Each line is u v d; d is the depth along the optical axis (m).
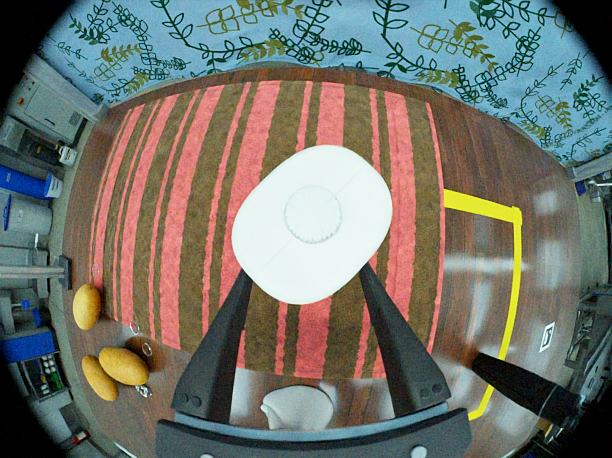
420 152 0.207
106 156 0.215
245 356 0.180
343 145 0.207
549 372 0.162
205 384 0.059
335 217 0.077
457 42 0.133
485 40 0.106
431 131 0.212
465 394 0.173
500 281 0.193
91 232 0.195
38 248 0.869
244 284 0.118
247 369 0.182
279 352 0.182
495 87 0.165
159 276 0.189
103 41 0.088
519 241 0.199
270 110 0.213
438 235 0.196
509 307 0.188
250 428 0.052
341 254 0.086
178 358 0.181
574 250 0.196
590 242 1.048
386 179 0.202
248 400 0.177
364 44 0.184
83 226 0.200
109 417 0.150
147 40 0.132
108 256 0.191
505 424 0.152
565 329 0.174
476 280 0.193
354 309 0.187
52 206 1.090
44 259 0.914
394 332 0.083
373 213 0.088
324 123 0.211
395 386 0.070
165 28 0.120
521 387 0.086
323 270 0.086
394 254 0.194
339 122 0.211
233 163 0.204
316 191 0.078
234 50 0.196
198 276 0.190
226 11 0.128
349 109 0.213
